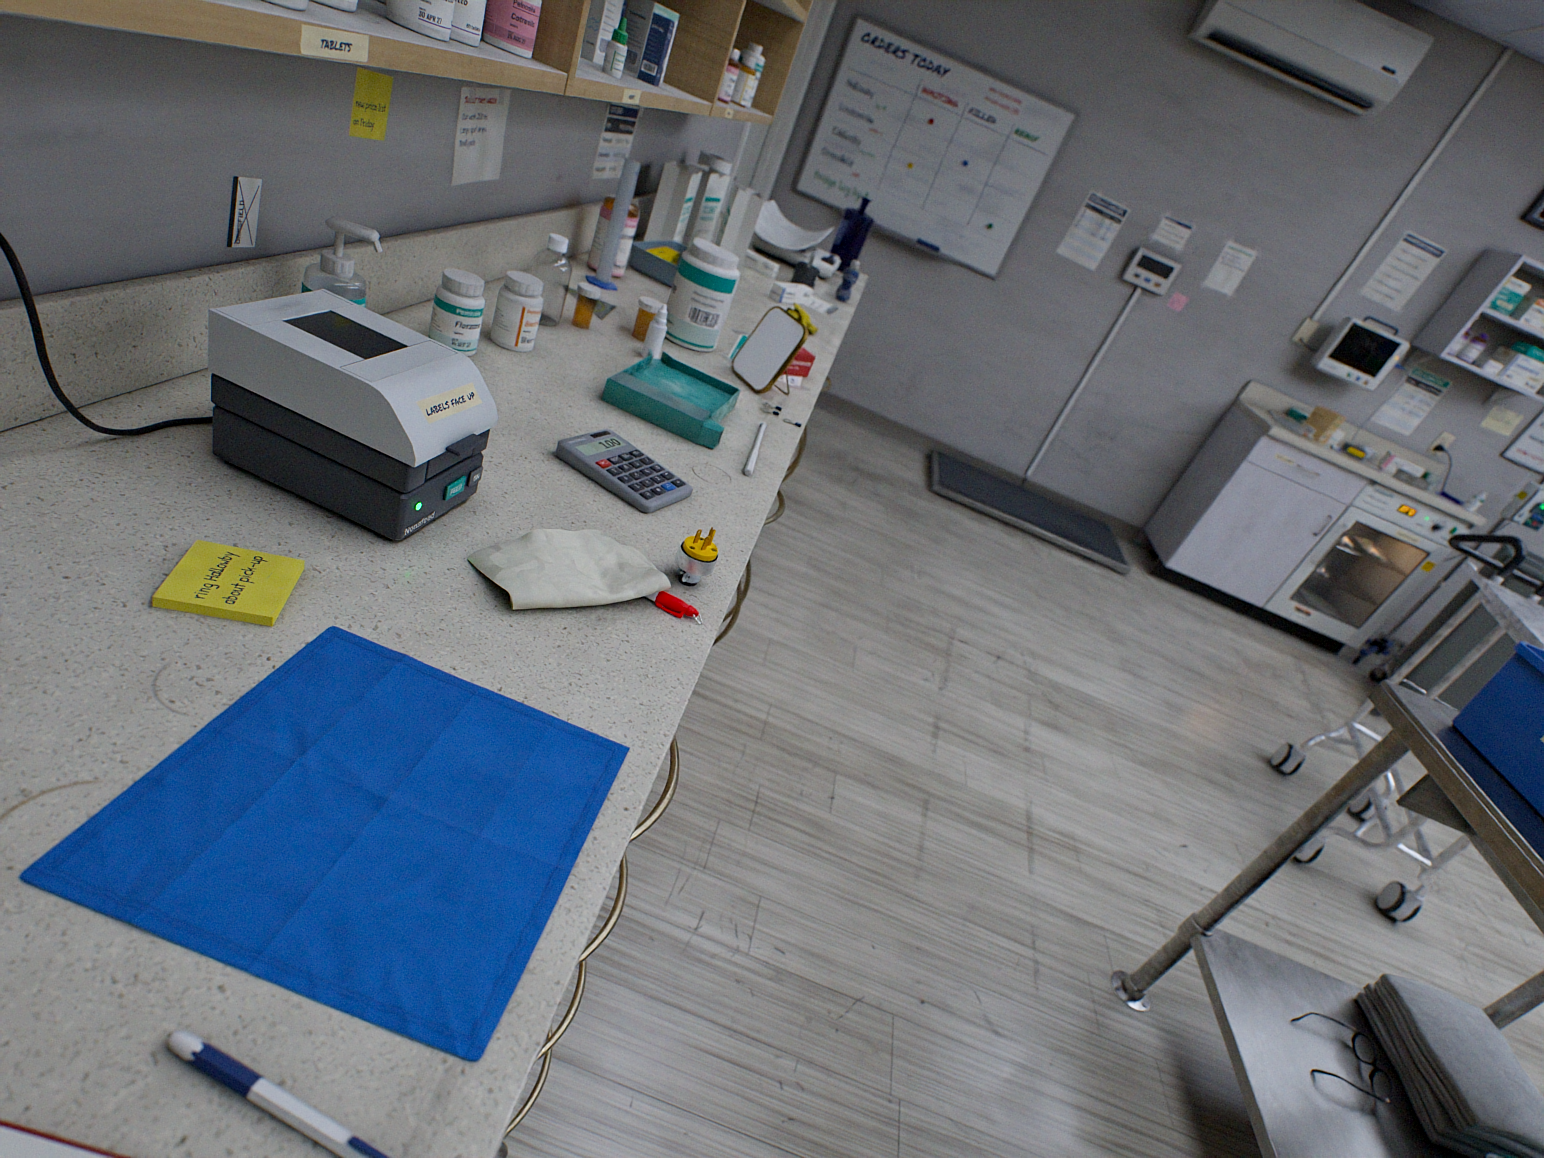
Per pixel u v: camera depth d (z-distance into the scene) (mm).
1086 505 4506
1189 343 4031
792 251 2512
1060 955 1846
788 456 1223
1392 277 3749
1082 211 3839
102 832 428
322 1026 394
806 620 2626
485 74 746
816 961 1600
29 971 369
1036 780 2367
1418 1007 1582
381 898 454
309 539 678
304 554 661
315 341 666
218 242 812
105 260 701
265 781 485
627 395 1126
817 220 4059
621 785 584
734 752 2000
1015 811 2213
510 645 662
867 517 3492
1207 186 3707
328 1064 382
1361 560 3930
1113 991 1816
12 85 576
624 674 684
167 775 467
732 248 2085
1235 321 3949
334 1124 357
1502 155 3470
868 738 2240
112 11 403
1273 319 3916
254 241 856
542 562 734
